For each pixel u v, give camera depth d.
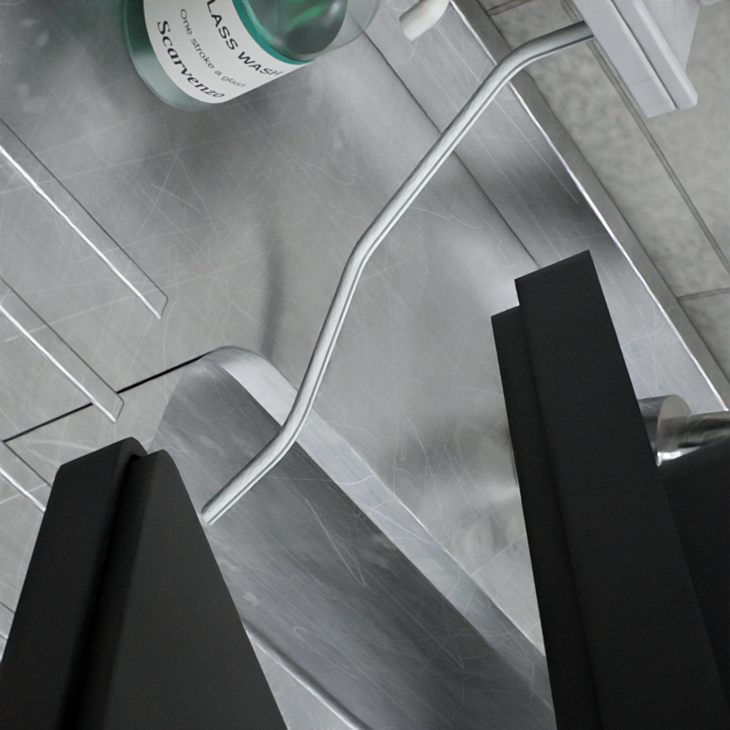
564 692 0.054
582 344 0.072
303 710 0.916
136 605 0.074
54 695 0.066
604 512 0.060
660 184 0.694
